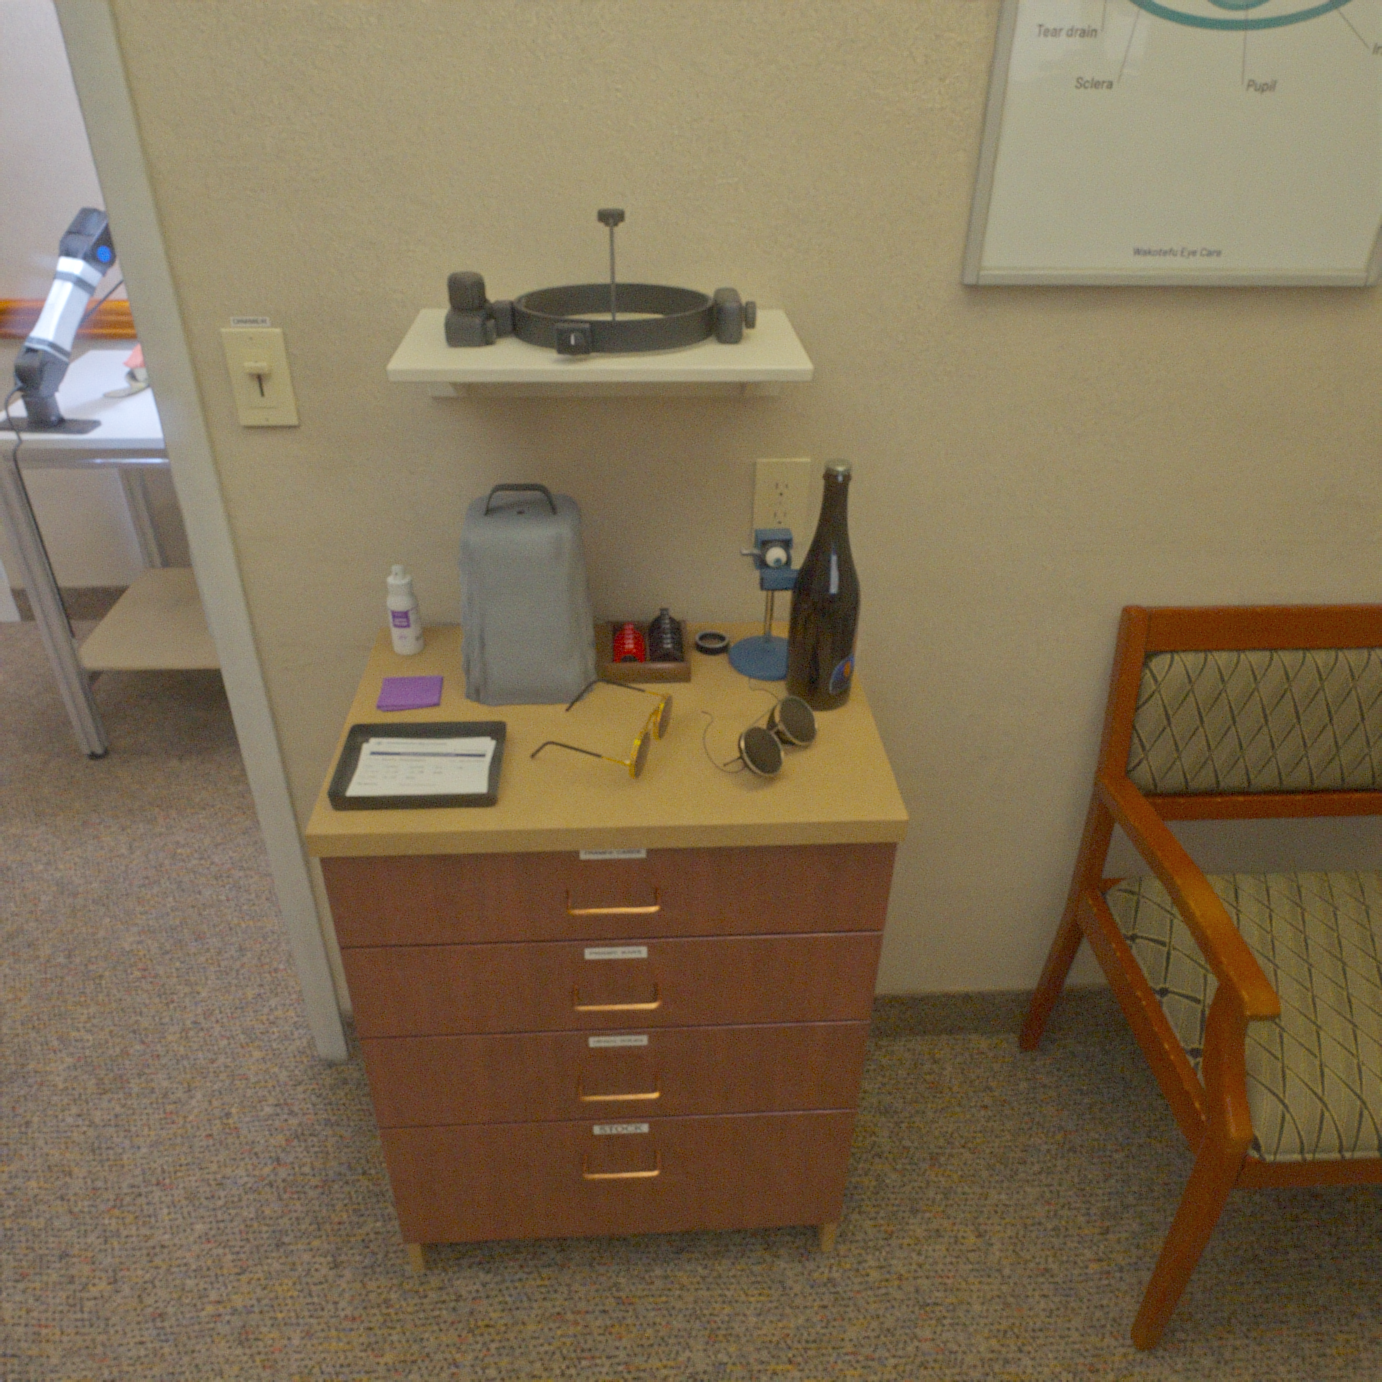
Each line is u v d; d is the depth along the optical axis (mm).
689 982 1287
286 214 1203
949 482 1420
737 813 1149
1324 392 1385
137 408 2369
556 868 1180
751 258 1257
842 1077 1397
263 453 1345
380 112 1155
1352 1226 1692
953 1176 1752
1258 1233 1679
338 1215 1679
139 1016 1994
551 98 1158
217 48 1116
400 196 1200
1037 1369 1507
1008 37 1139
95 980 2064
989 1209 1705
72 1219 1666
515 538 1216
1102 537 1477
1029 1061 1944
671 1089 1389
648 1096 1341
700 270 1260
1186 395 1376
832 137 1194
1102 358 1344
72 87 2507
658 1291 1589
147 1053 1926
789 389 1342
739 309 1132
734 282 1270
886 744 1641
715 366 1088
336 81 1138
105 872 2314
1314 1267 1636
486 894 1194
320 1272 1604
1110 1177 1755
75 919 2197
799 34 1140
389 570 1439
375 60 1130
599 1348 1521
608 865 1182
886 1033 1975
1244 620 1522
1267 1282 1615
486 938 1229
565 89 1154
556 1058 1345
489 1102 1382
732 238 1244
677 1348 1523
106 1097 1849
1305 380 1375
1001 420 1379
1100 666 1589
